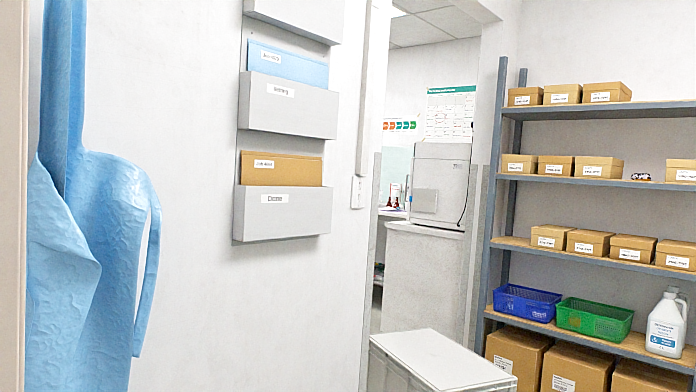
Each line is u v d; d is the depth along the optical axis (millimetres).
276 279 1358
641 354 1923
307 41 1356
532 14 2529
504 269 2603
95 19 919
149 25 1002
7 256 262
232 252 1228
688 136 2073
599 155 2315
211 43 1121
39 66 854
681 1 2084
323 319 1537
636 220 2211
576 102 2098
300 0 1256
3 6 250
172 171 1075
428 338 2194
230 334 1249
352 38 1513
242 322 1276
